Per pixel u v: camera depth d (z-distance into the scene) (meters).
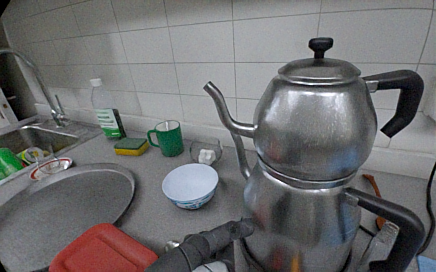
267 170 0.241
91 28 0.684
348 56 0.432
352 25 0.404
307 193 0.223
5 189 0.537
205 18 0.516
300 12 0.429
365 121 0.183
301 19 0.435
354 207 0.240
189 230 0.392
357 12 0.391
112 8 0.613
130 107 0.795
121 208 0.452
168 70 0.639
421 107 0.420
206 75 0.593
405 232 0.189
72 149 0.717
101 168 0.588
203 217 0.418
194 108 0.669
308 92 0.183
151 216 0.428
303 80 0.190
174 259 0.137
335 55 0.441
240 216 0.413
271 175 0.237
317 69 0.185
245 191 0.303
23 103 1.187
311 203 0.223
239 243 0.361
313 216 0.225
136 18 0.596
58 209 0.460
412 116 0.222
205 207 0.441
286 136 0.194
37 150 0.857
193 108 0.671
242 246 0.326
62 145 0.891
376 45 0.403
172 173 0.464
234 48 0.523
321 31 0.430
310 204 0.224
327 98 0.177
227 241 0.171
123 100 0.792
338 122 0.177
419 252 0.313
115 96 0.800
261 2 0.450
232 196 0.465
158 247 0.364
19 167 0.660
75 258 0.276
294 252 0.241
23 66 0.979
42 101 1.061
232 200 0.454
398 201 0.415
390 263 0.213
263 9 0.455
